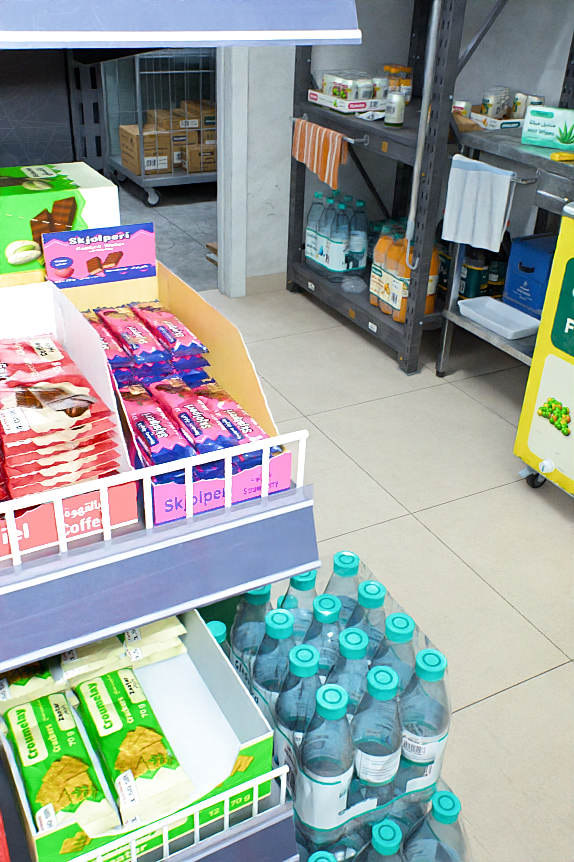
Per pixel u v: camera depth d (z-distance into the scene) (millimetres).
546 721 1689
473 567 2099
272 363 3080
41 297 542
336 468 2473
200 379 584
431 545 2169
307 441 2602
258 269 3637
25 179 669
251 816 649
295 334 3318
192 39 330
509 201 2457
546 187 2357
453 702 1720
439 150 2648
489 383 3001
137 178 4749
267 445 472
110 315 610
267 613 998
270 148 3401
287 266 3686
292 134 3408
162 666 773
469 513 2300
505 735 1654
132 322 601
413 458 2538
